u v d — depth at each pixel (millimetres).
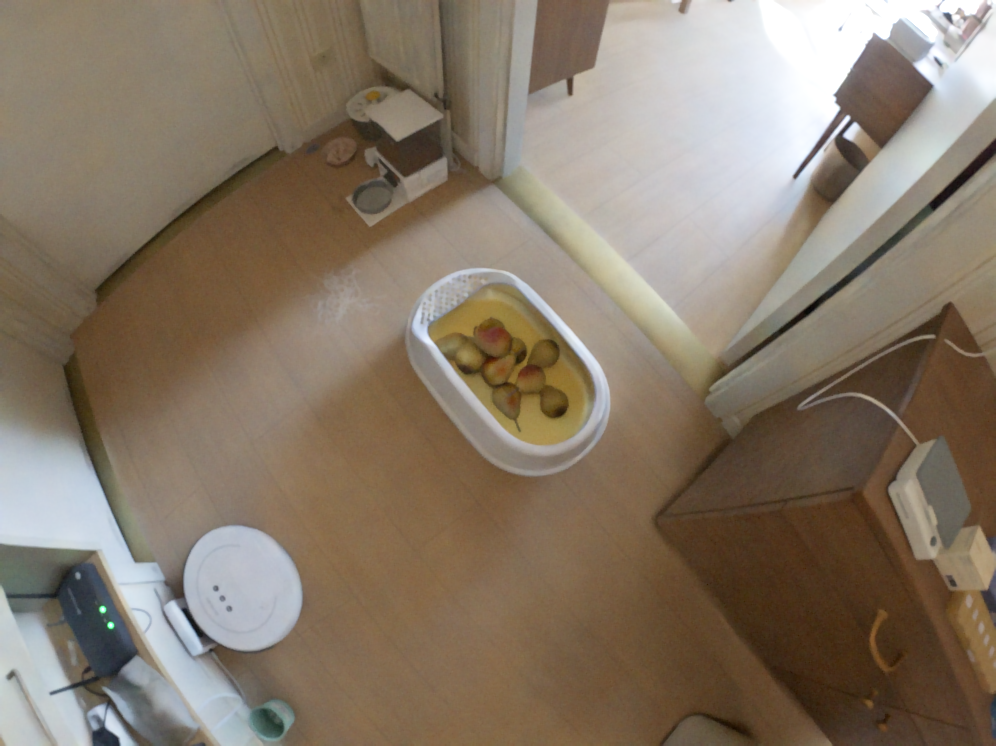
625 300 1291
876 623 395
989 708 254
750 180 1461
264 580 987
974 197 320
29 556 432
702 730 842
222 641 921
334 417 1187
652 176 1438
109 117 881
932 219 416
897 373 481
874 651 383
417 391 1210
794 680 780
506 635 1038
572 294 1297
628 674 1004
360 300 1283
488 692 993
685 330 1270
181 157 1196
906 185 503
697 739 820
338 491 1133
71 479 962
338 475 1144
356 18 1148
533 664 1016
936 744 345
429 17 912
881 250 1059
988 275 352
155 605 929
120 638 511
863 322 606
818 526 457
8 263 859
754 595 734
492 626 1044
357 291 1291
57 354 1155
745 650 1012
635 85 1590
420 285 1297
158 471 1128
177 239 1353
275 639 949
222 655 988
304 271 1310
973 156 343
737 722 945
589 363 1047
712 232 1378
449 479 1148
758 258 1357
